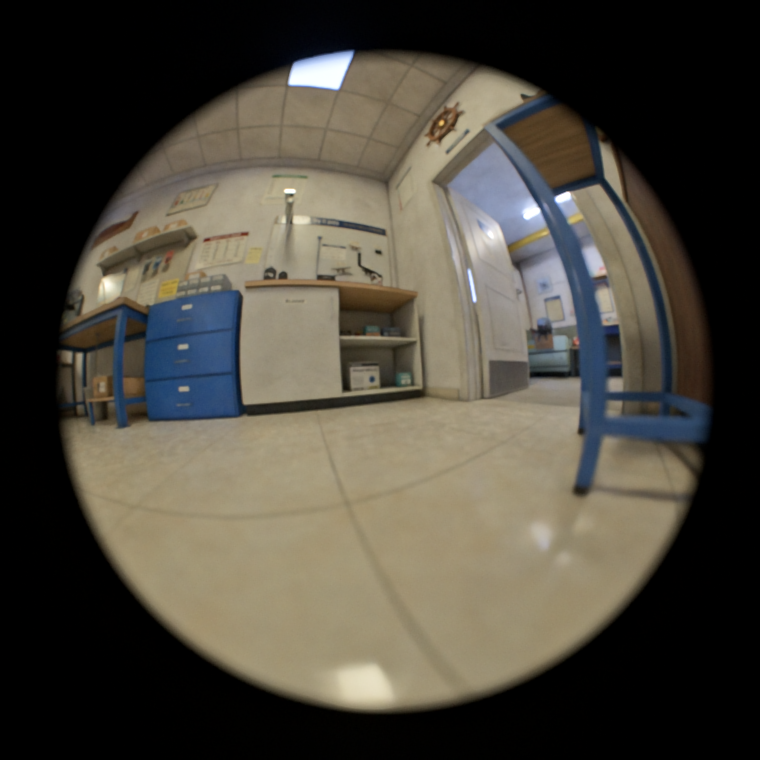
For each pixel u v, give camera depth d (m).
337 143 1.083
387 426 0.739
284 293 1.029
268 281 0.960
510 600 0.067
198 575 0.063
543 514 0.160
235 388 0.933
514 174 1.102
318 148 1.104
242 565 0.106
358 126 0.855
